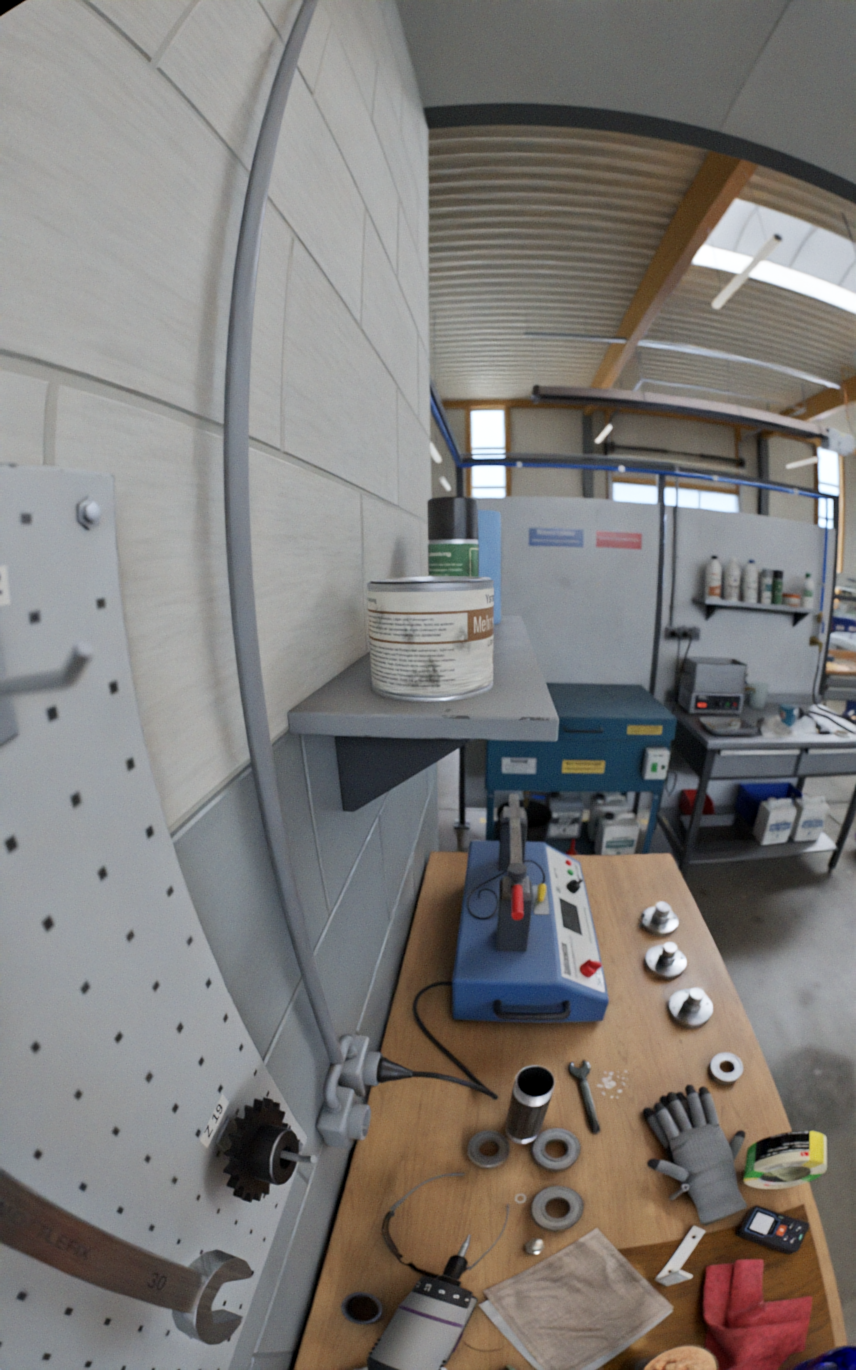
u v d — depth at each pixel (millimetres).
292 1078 365
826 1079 984
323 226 349
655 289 4806
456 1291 194
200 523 265
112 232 119
